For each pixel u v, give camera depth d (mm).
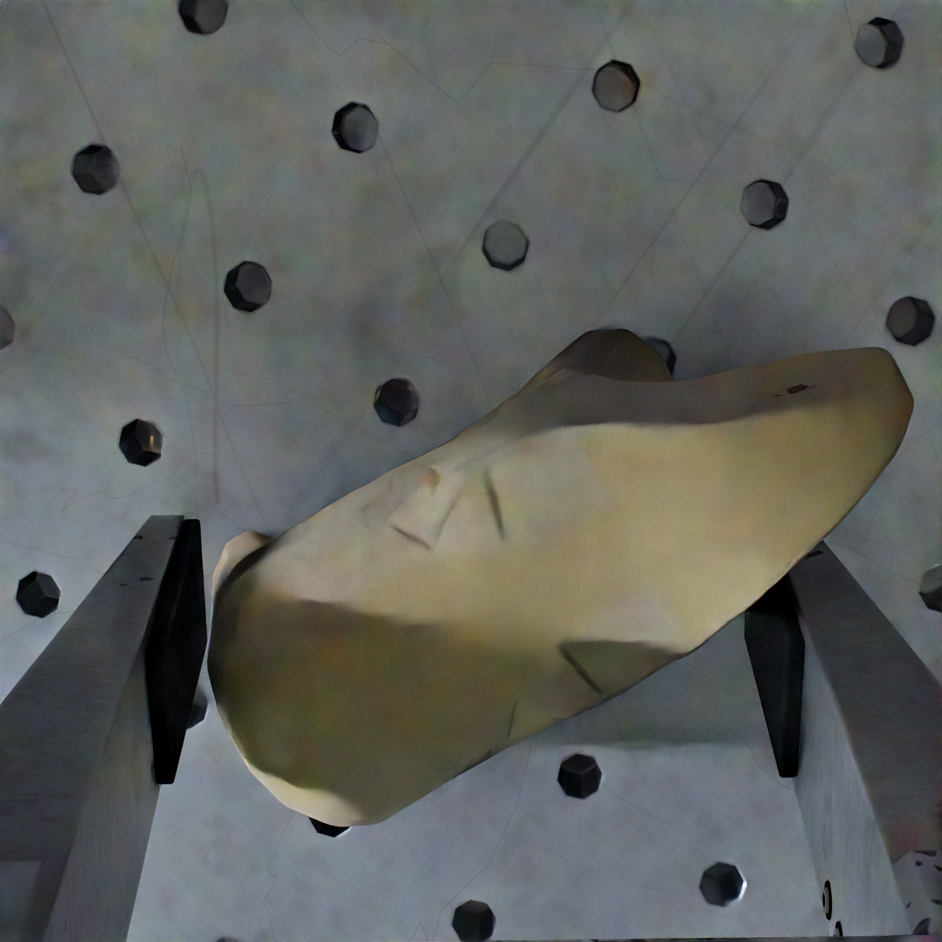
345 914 288
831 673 208
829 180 273
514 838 286
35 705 202
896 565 280
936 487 279
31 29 271
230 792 285
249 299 288
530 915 288
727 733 284
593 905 287
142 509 280
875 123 272
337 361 277
